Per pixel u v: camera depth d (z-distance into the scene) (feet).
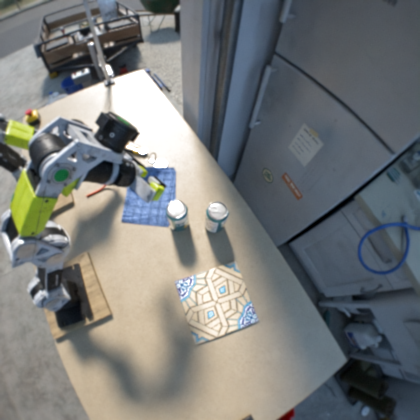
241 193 5.095
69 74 8.062
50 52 5.392
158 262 2.043
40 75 8.202
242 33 1.938
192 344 1.720
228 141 3.828
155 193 1.197
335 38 1.443
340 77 1.644
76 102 3.105
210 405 1.467
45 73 8.265
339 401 3.266
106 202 2.296
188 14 1.767
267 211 4.334
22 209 0.766
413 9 0.770
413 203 2.190
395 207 2.136
